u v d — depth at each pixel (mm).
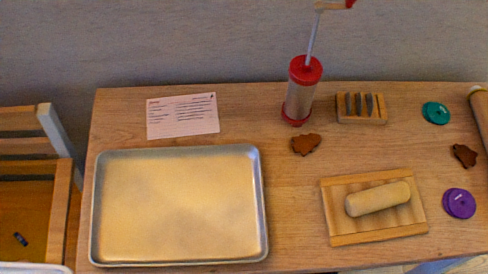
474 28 863
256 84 959
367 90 958
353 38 898
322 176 857
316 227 808
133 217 810
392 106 939
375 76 1024
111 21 820
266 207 826
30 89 1001
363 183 838
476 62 974
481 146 895
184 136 895
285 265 773
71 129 1186
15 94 1014
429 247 788
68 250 1072
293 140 886
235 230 802
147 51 910
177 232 798
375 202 776
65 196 959
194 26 850
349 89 958
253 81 1028
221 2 794
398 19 844
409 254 782
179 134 896
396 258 779
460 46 920
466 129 915
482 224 809
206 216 814
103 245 782
